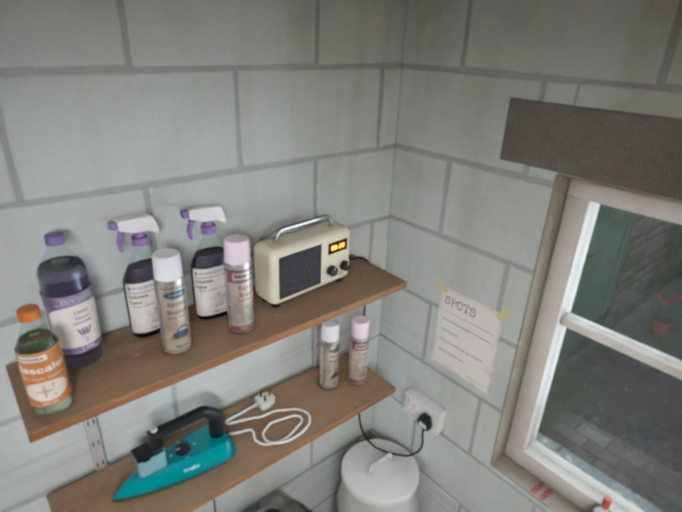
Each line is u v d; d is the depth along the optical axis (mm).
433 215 1398
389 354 1712
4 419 985
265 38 1063
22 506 1075
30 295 934
